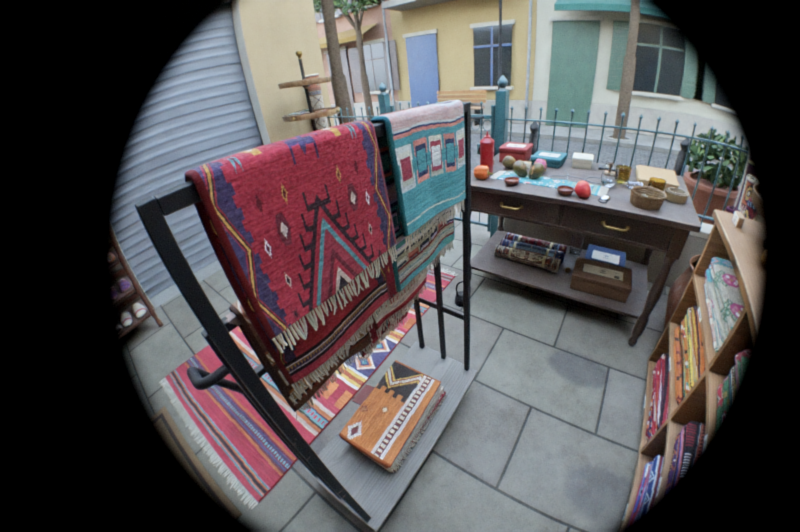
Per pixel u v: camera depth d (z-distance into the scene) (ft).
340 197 1.460
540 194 4.508
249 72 7.378
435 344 5.397
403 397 3.664
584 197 4.301
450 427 4.083
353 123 1.470
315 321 1.540
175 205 0.888
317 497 3.319
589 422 3.945
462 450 3.794
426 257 2.601
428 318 5.974
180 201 0.900
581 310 5.872
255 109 8.052
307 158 1.253
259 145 8.756
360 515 2.585
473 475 3.509
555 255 6.167
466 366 4.325
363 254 1.697
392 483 3.122
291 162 1.193
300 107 8.928
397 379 3.896
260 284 1.195
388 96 8.229
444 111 2.065
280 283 1.289
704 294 3.084
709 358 2.362
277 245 1.234
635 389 4.281
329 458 3.376
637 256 6.328
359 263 1.689
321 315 1.566
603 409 4.082
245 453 3.753
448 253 8.025
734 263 2.212
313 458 1.813
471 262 6.496
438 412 3.856
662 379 3.658
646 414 3.643
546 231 7.315
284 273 1.297
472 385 4.641
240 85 7.668
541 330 5.512
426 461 3.697
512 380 4.664
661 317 5.488
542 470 3.479
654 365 4.283
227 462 3.608
